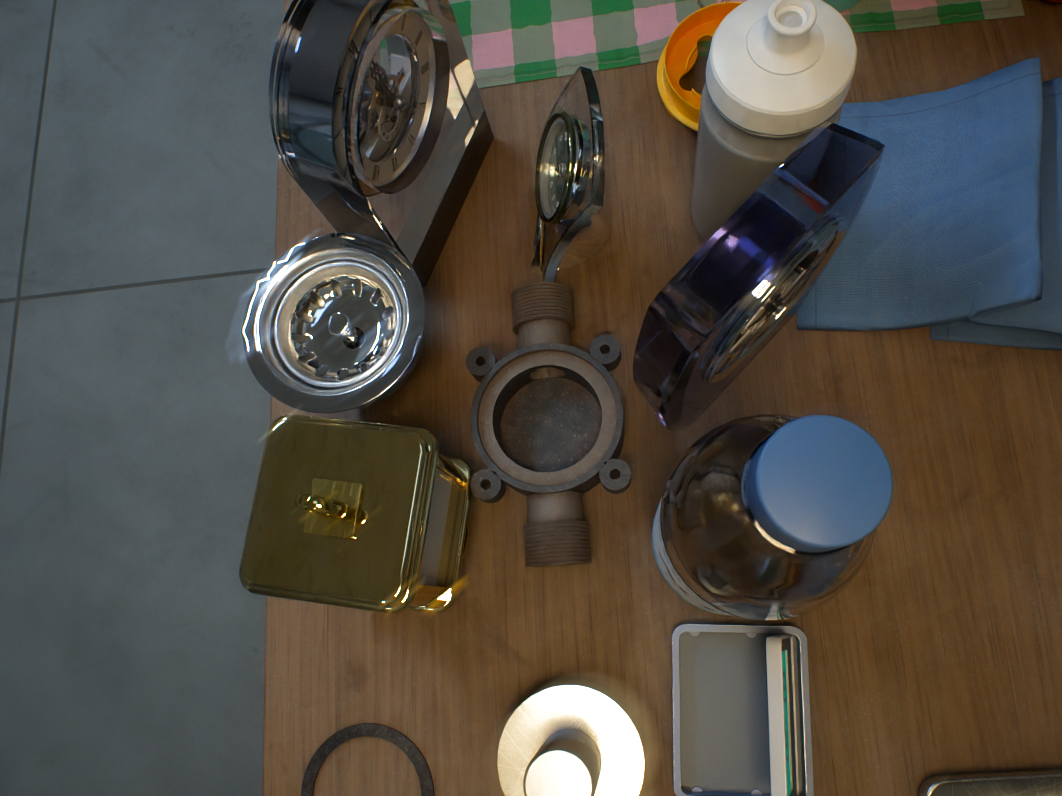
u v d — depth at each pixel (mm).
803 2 360
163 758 1365
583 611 500
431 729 494
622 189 565
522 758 457
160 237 1617
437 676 502
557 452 514
